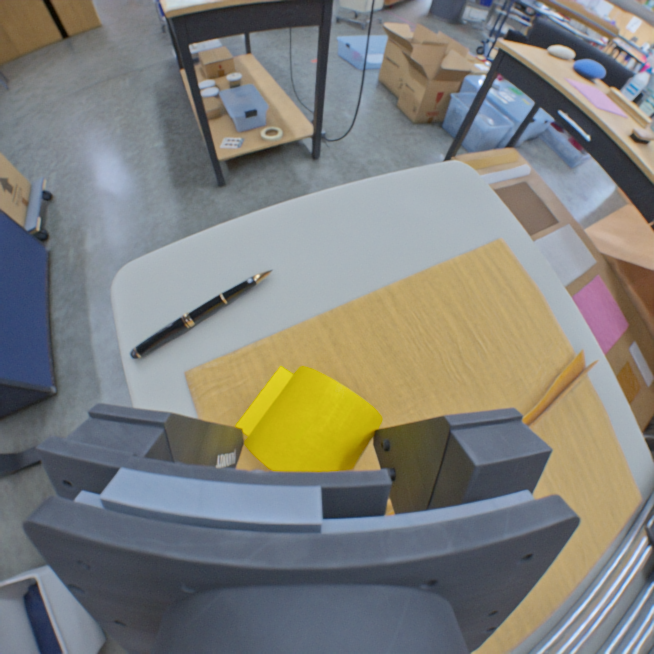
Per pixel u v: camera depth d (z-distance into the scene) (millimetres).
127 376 194
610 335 1142
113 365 1029
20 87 1908
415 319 232
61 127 1604
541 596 148
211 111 1380
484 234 279
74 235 1240
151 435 59
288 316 225
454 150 1432
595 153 769
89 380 989
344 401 140
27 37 2162
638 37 4854
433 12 3293
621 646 116
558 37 1787
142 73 1943
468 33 3237
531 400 214
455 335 230
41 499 765
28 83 1938
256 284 226
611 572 149
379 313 231
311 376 150
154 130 1597
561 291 264
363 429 141
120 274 223
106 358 1035
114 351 1051
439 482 70
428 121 1844
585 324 252
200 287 226
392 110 1874
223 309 221
